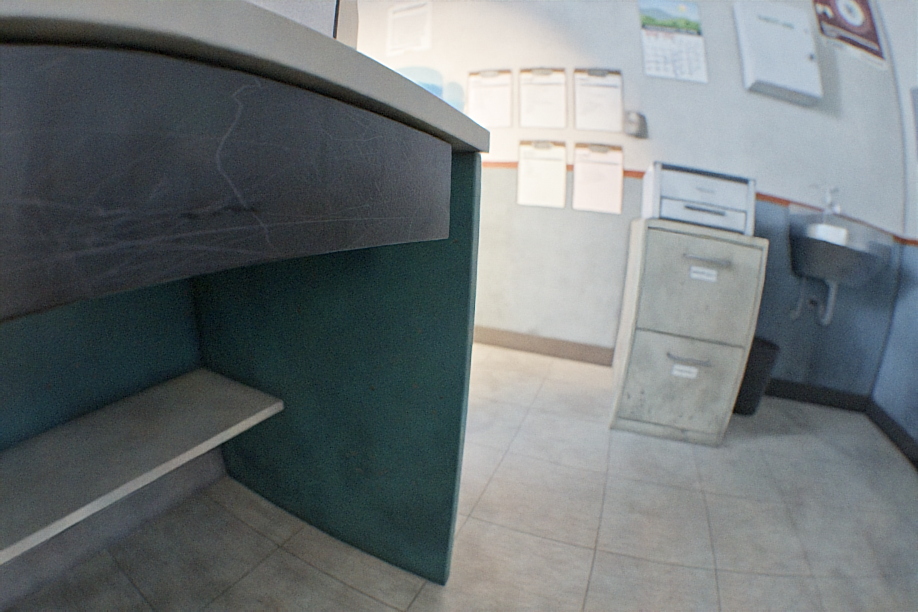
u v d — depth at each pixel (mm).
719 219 918
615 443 1108
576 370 1696
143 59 98
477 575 663
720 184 887
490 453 1085
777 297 1238
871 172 790
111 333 594
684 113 1244
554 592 606
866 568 364
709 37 1045
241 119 151
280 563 662
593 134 1478
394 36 1746
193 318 773
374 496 646
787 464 855
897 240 779
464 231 450
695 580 560
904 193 687
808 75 769
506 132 1661
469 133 366
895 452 695
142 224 121
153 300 673
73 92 78
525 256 1792
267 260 187
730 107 1122
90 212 100
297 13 206
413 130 288
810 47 705
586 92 1424
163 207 128
